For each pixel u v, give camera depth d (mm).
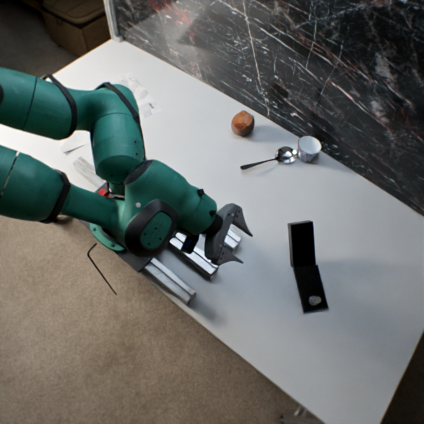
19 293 1726
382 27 783
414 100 856
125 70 1416
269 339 892
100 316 1687
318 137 1186
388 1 734
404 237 1055
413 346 885
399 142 975
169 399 1507
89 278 1784
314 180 1154
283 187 1136
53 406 1468
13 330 1630
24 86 569
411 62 794
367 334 901
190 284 963
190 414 1478
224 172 1158
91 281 1777
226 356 1612
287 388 831
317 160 1199
